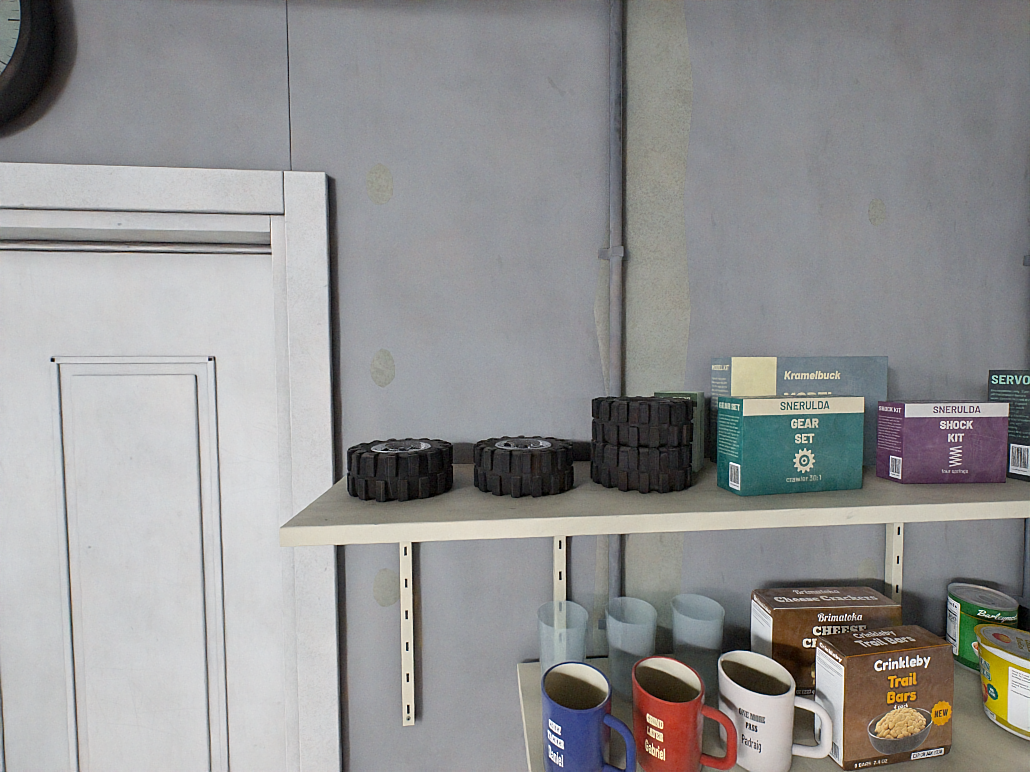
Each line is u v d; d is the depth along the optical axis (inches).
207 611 28.82
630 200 27.08
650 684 21.71
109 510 27.87
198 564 28.47
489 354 26.74
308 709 26.04
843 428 19.90
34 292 27.18
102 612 28.08
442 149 26.02
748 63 27.39
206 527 28.60
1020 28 28.85
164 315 27.87
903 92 28.34
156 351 27.91
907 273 28.86
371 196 25.77
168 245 27.14
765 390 24.29
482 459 20.13
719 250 27.71
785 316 28.26
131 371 27.84
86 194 23.90
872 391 24.84
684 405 19.87
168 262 27.76
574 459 27.45
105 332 27.61
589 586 27.87
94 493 27.75
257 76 24.99
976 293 29.34
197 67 24.70
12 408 27.33
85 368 27.60
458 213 26.25
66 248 26.71
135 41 24.38
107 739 28.42
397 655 27.00
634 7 26.62
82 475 27.65
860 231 28.47
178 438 28.05
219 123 24.92
